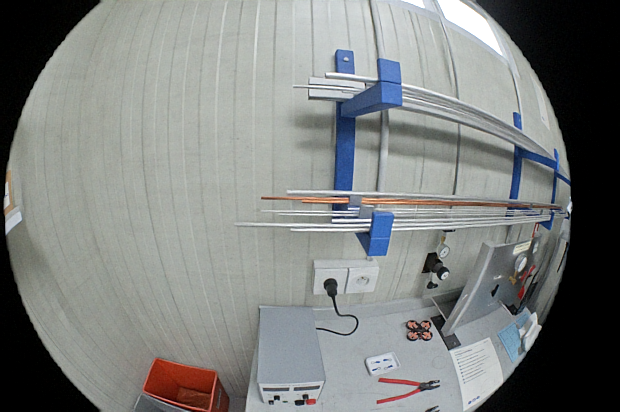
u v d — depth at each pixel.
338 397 0.379
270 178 0.551
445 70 0.429
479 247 0.609
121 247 0.635
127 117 0.495
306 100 0.488
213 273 0.646
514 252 0.394
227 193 0.565
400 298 0.672
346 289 0.588
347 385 0.416
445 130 0.491
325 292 0.590
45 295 0.286
